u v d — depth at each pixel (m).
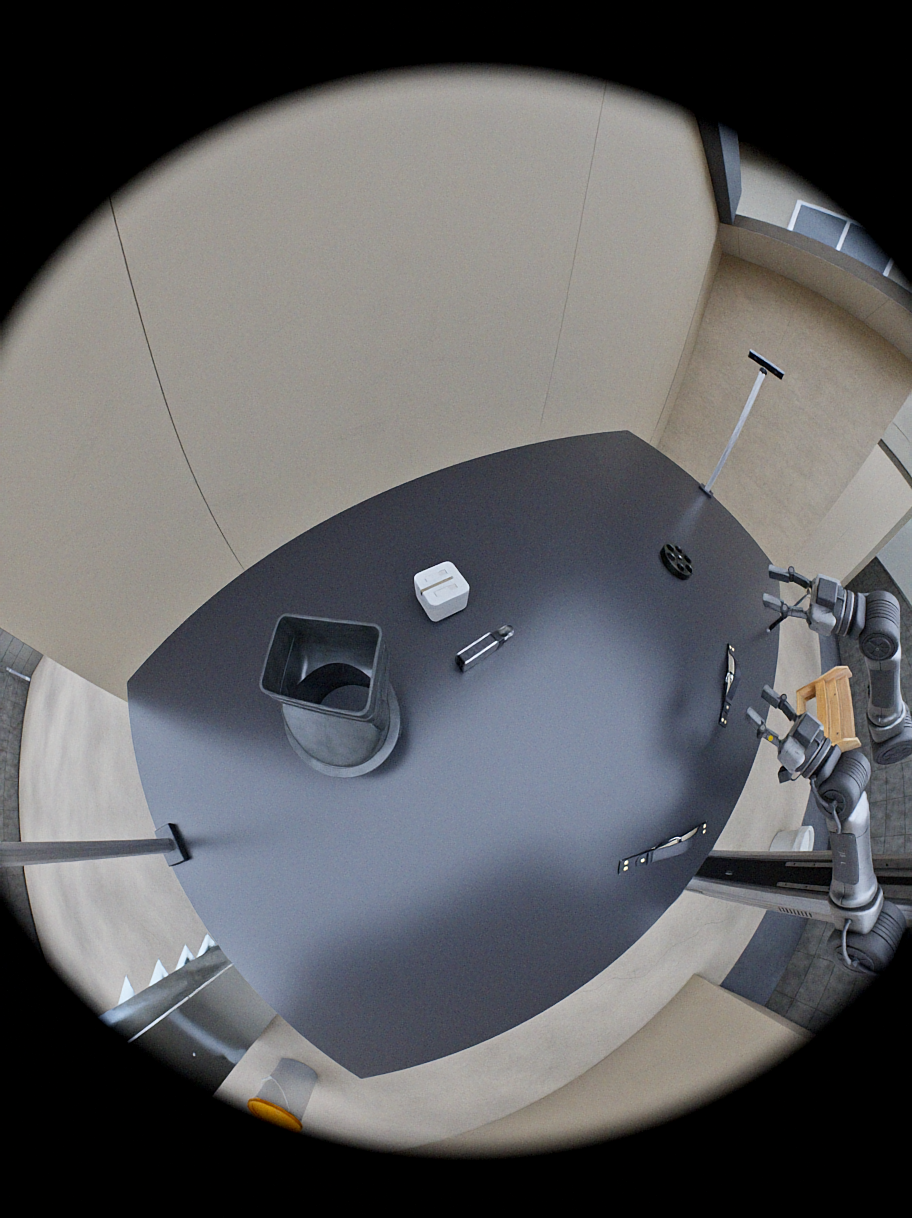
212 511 0.337
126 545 0.194
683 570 0.431
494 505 0.472
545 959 0.119
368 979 0.083
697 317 0.564
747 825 0.630
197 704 0.249
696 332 0.703
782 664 1.216
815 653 1.319
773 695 0.226
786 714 0.194
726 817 0.205
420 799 0.247
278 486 0.424
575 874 0.198
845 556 1.011
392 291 0.227
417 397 0.480
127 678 0.278
